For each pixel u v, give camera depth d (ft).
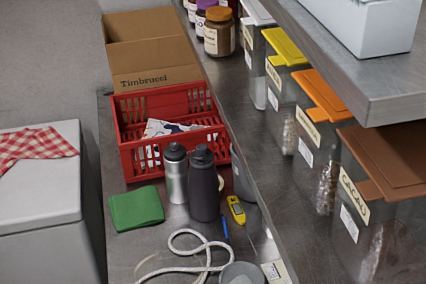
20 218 4.993
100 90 6.681
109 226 4.640
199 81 5.702
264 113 3.335
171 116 5.891
